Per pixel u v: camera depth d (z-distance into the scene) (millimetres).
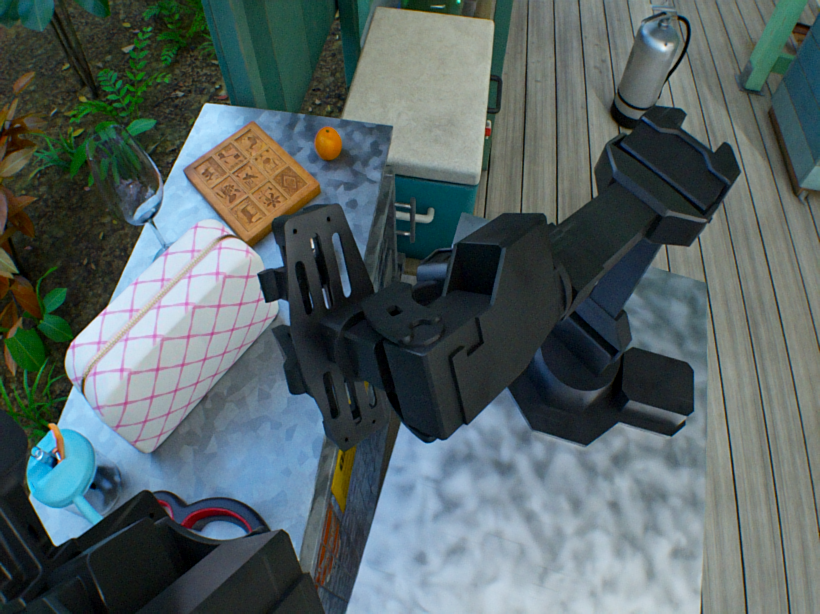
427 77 1321
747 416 1602
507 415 779
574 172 2097
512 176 2078
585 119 2254
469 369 251
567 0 2722
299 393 372
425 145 1202
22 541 160
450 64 1349
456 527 701
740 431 1578
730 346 1725
